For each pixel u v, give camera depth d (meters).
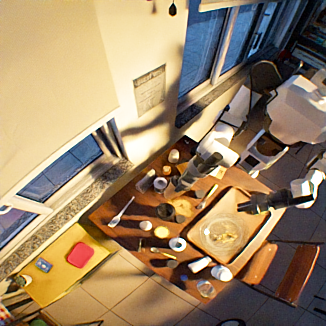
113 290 1.329
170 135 1.164
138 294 1.319
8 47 0.194
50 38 0.234
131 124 0.731
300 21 1.515
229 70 1.243
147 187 1.017
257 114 2.267
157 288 1.349
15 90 0.258
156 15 0.389
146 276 1.402
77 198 0.873
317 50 1.681
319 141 0.567
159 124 0.927
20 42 0.202
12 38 0.188
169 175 1.064
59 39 0.247
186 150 1.141
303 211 1.660
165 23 0.434
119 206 0.976
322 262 1.379
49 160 0.446
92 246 0.912
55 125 0.391
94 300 1.271
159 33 0.453
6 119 0.281
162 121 0.928
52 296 0.754
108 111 0.503
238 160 1.169
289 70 1.647
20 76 0.247
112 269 1.424
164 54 0.547
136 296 1.309
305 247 0.867
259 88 0.611
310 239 1.512
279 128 0.671
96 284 1.348
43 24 0.205
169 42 0.514
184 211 0.967
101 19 0.304
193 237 0.898
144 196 1.005
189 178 0.682
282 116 0.602
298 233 1.552
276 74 0.553
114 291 1.324
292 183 0.622
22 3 0.155
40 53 0.243
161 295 1.317
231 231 0.910
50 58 0.264
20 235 0.702
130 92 0.579
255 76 0.593
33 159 0.405
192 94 1.154
